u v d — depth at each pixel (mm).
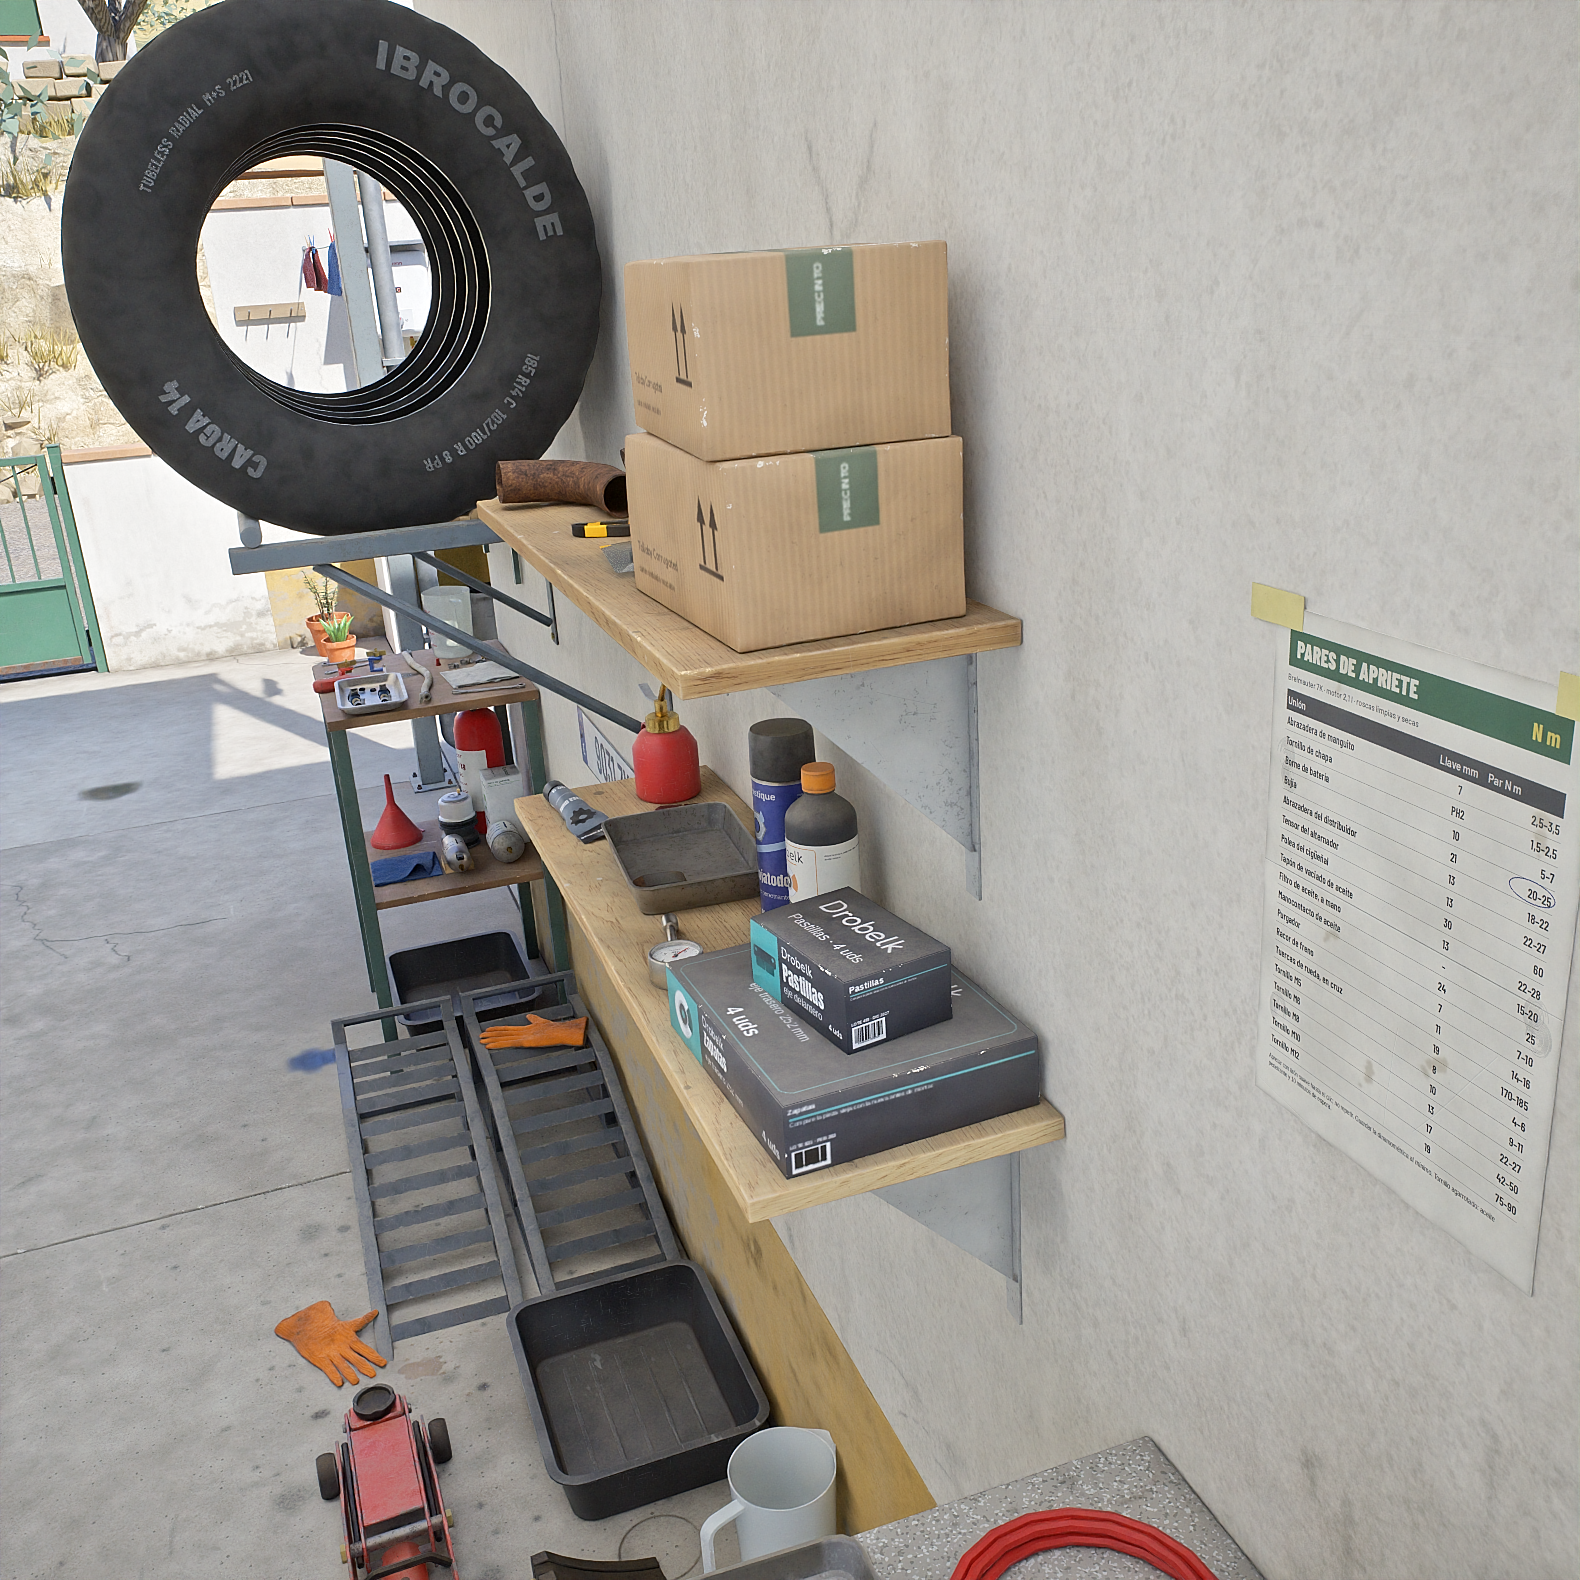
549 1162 3036
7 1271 2826
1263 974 886
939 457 1063
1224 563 855
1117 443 938
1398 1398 839
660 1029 1339
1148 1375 1116
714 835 1755
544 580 2940
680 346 1040
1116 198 894
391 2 1821
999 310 1050
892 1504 1788
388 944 4055
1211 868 921
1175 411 875
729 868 1660
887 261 1013
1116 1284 1139
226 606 7135
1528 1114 706
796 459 1026
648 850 1725
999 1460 1435
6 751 5975
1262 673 840
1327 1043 840
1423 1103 774
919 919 1388
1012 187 1005
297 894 4421
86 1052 3603
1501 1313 750
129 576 6956
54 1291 2760
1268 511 810
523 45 2301
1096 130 902
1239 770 876
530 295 1954
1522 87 614
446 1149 2879
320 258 6823
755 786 1472
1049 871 1124
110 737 6064
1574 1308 703
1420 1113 777
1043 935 1152
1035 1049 1168
